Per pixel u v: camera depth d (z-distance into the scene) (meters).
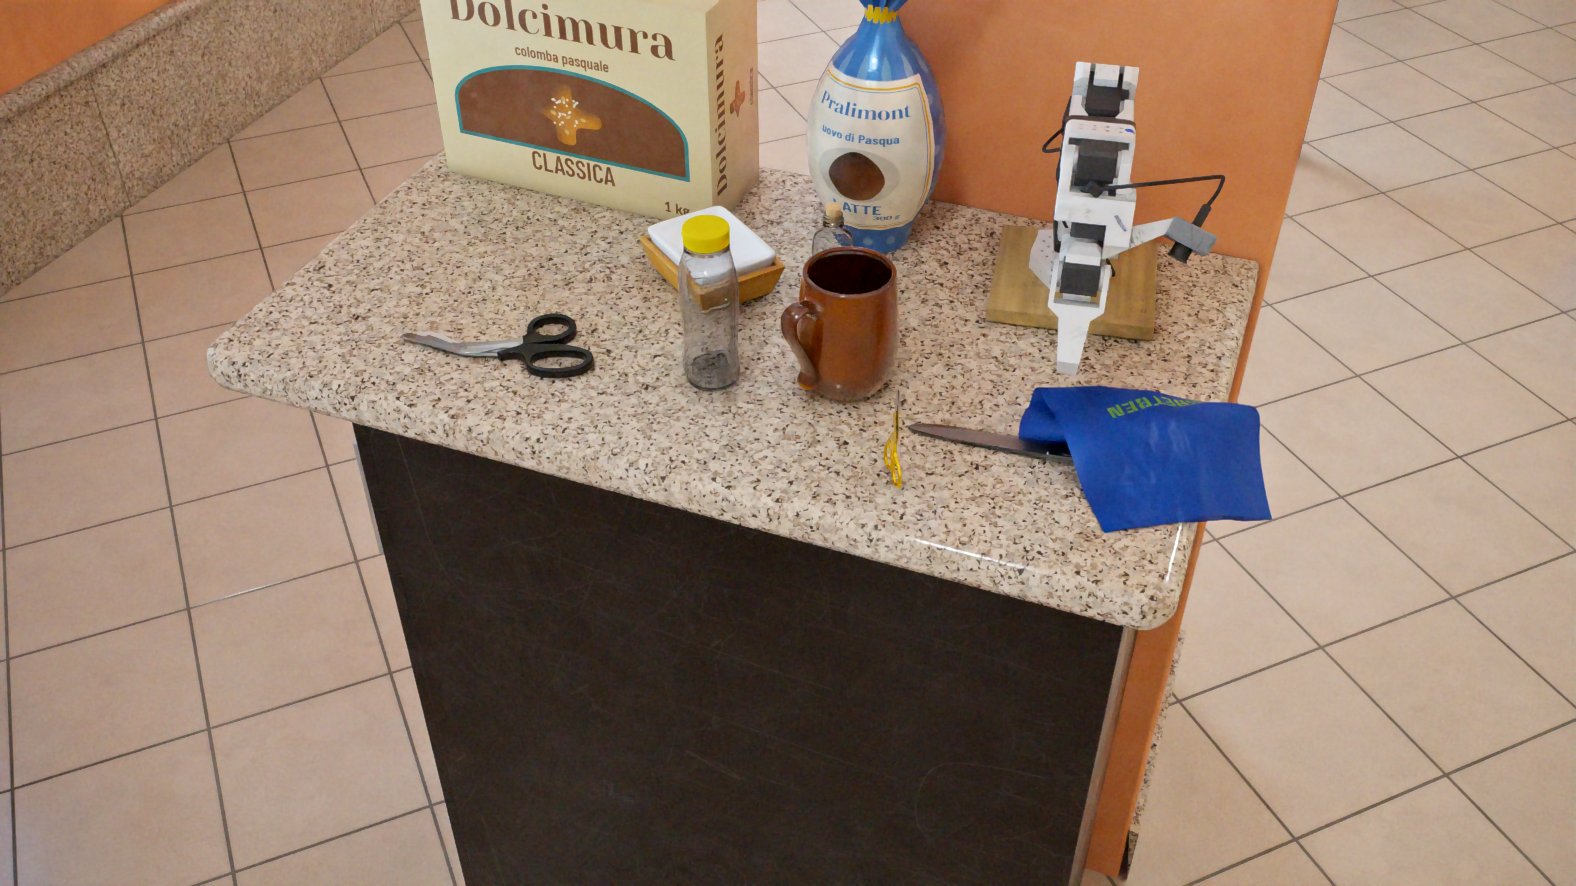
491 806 1.875
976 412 1.285
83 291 3.419
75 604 2.627
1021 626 1.325
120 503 2.839
